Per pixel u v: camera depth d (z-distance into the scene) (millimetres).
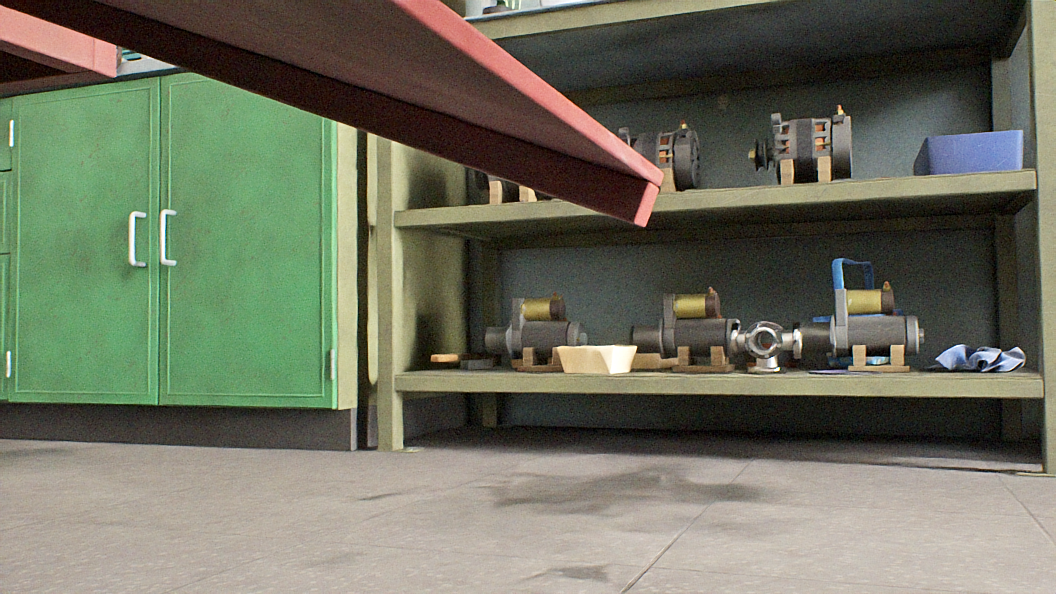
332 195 1871
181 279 1997
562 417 2396
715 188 2278
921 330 1759
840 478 1479
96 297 2079
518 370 1991
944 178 1541
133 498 1360
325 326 1865
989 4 1790
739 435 2138
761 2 1658
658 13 1724
